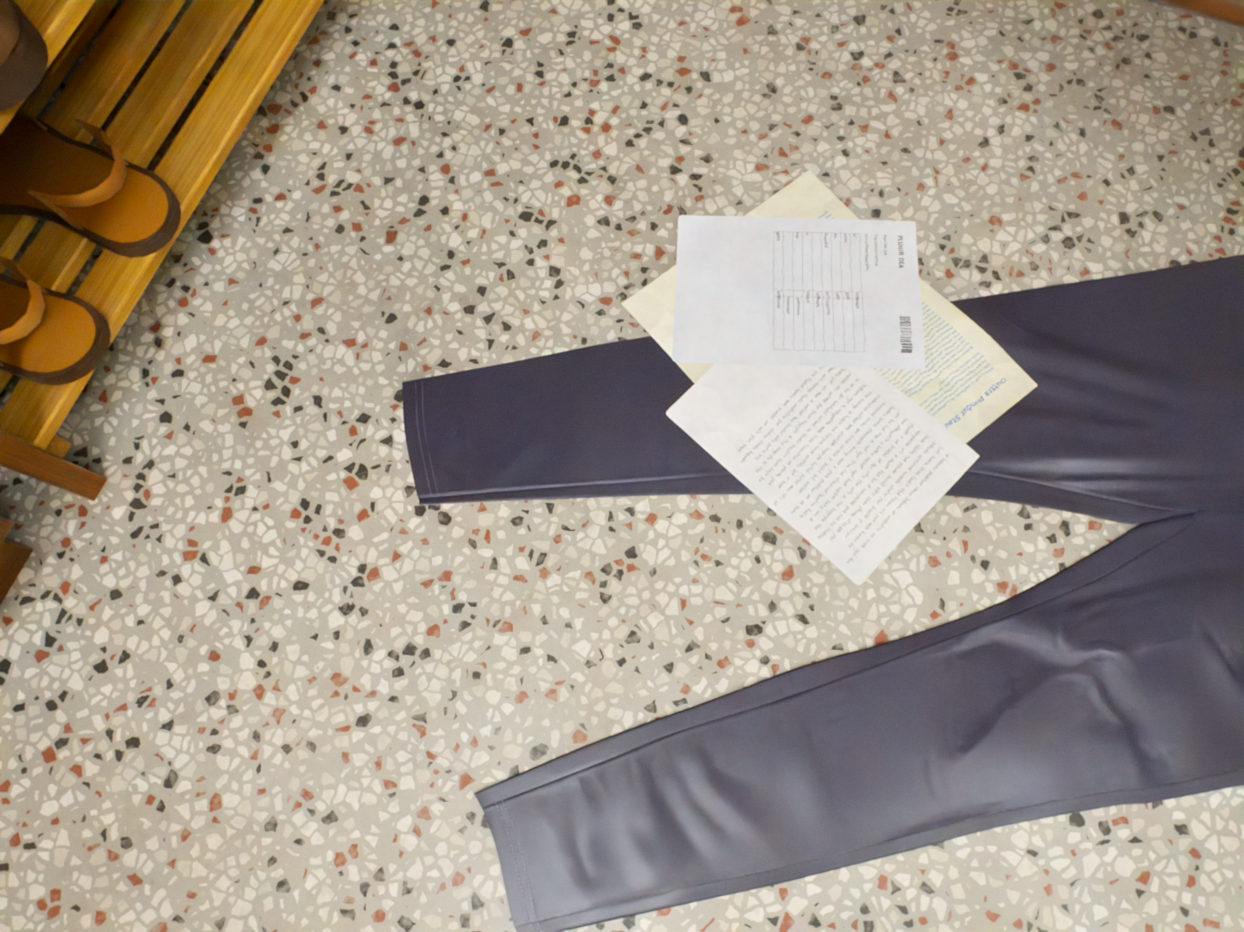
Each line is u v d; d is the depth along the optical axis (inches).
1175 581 25.49
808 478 26.67
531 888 23.73
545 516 26.89
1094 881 23.54
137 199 26.33
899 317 28.09
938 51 31.29
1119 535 26.18
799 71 31.23
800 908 23.58
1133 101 30.46
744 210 29.71
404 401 27.90
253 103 28.25
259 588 26.52
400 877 24.10
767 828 23.94
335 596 26.38
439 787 24.74
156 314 29.26
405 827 24.46
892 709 24.73
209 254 29.85
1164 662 24.80
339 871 24.19
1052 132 30.20
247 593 26.49
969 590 25.85
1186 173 29.59
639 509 26.86
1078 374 27.25
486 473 27.12
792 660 25.44
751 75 31.24
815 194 29.77
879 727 24.61
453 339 28.68
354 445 27.73
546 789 24.45
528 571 26.42
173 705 25.61
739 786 24.27
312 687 25.63
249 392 28.36
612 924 23.60
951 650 25.16
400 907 23.88
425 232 29.84
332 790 24.80
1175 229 29.00
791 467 26.79
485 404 27.76
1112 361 27.29
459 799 24.63
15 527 27.30
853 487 26.53
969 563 26.08
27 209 26.57
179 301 29.37
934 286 28.69
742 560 26.32
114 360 28.83
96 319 25.28
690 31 31.87
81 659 26.07
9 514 27.42
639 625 25.86
